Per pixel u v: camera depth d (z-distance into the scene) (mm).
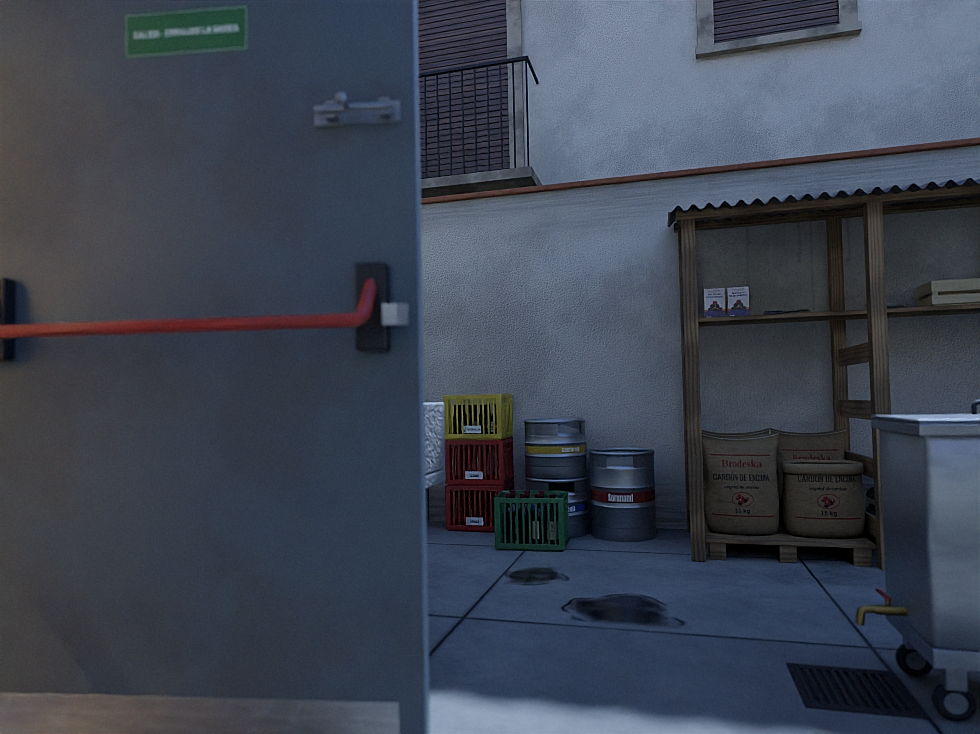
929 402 3802
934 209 3779
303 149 1261
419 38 6456
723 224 4061
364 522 1226
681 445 4168
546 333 4424
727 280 4121
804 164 4019
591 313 4346
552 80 6099
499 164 6197
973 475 1643
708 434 3592
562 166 6051
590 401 4331
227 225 1271
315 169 1258
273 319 1156
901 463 1841
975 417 1720
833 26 5390
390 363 1231
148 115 1294
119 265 1290
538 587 2940
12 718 1279
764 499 3406
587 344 4347
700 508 3336
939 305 3512
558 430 4016
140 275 1285
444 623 2492
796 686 1891
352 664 1220
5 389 1304
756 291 4073
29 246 1309
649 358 4237
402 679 1210
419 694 1206
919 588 1735
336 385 1240
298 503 1239
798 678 1939
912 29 5304
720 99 5691
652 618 2497
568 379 4375
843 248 3947
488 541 3911
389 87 1249
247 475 1251
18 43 1326
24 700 1277
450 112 5858
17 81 1323
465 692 1902
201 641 1249
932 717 1701
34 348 1301
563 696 1864
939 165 3822
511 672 2034
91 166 1302
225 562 1249
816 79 5487
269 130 1269
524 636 2339
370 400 1233
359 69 1256
